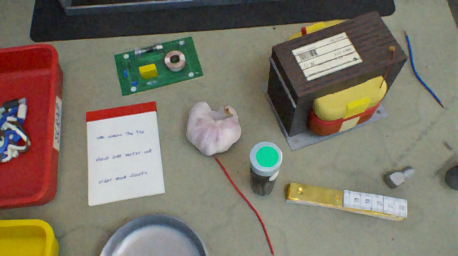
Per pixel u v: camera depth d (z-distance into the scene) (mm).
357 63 379
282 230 408
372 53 383
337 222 410
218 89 477
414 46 491
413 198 417
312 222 411
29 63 481
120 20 520
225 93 475
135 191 426
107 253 390
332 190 409
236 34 508
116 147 446
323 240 403
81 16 525
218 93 475
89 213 423
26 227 385
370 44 387
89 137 453
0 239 410
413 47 490
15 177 439
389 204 396
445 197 416
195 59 494
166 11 523
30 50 464
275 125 456
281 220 412
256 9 519
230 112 427
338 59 381
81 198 430
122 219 419
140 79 485
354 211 404
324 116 389
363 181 426
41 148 452
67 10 517
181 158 444
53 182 421
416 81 471
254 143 448
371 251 397
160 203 424
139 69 474
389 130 448
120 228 391
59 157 450
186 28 511
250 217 415
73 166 445
